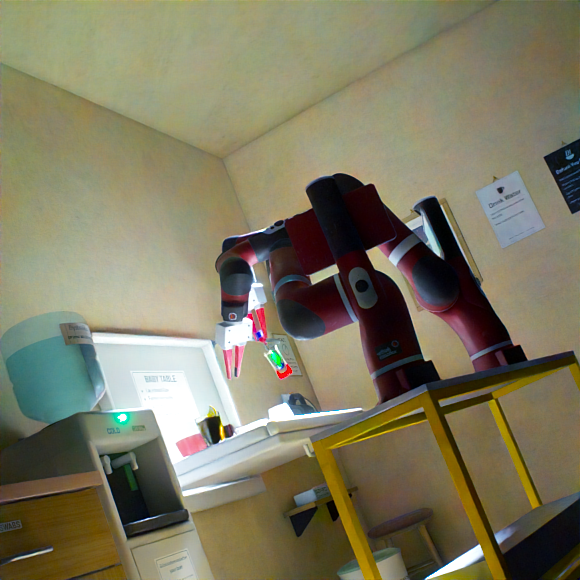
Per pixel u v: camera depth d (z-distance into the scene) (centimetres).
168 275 340.0
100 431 201.2
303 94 413.8
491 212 385.5
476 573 184.4
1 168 272.2
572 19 376.5
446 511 382.6
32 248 268.2
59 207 292.6
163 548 200.7
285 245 248.9
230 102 394.5
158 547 199.2
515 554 185.7
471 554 203.6
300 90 408.7
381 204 215.8
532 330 373.5
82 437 196.7
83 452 196.2
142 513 218.9
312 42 369.8
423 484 388.5
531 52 383.7
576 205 369.1
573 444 361.3
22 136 291.4
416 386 196.2
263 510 320.5
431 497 386.3
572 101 373.9
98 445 200.3
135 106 365.9
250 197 440.4
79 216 301.4
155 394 291.0
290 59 377.0
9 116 289.5
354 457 404.0
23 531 148.3
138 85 350.8
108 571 162.9
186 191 391.2
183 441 259.8
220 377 330.5
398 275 402.7
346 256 209.4
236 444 242.5
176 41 330.6
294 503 344.8
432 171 399.8
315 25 357.1
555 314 369.7
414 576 386.1
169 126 394.5
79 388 257.4
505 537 209.7
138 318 305.7
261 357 381.0
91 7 290.3
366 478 400.5
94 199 315.9
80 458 196.5
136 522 194.8
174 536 206.8
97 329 280.1
